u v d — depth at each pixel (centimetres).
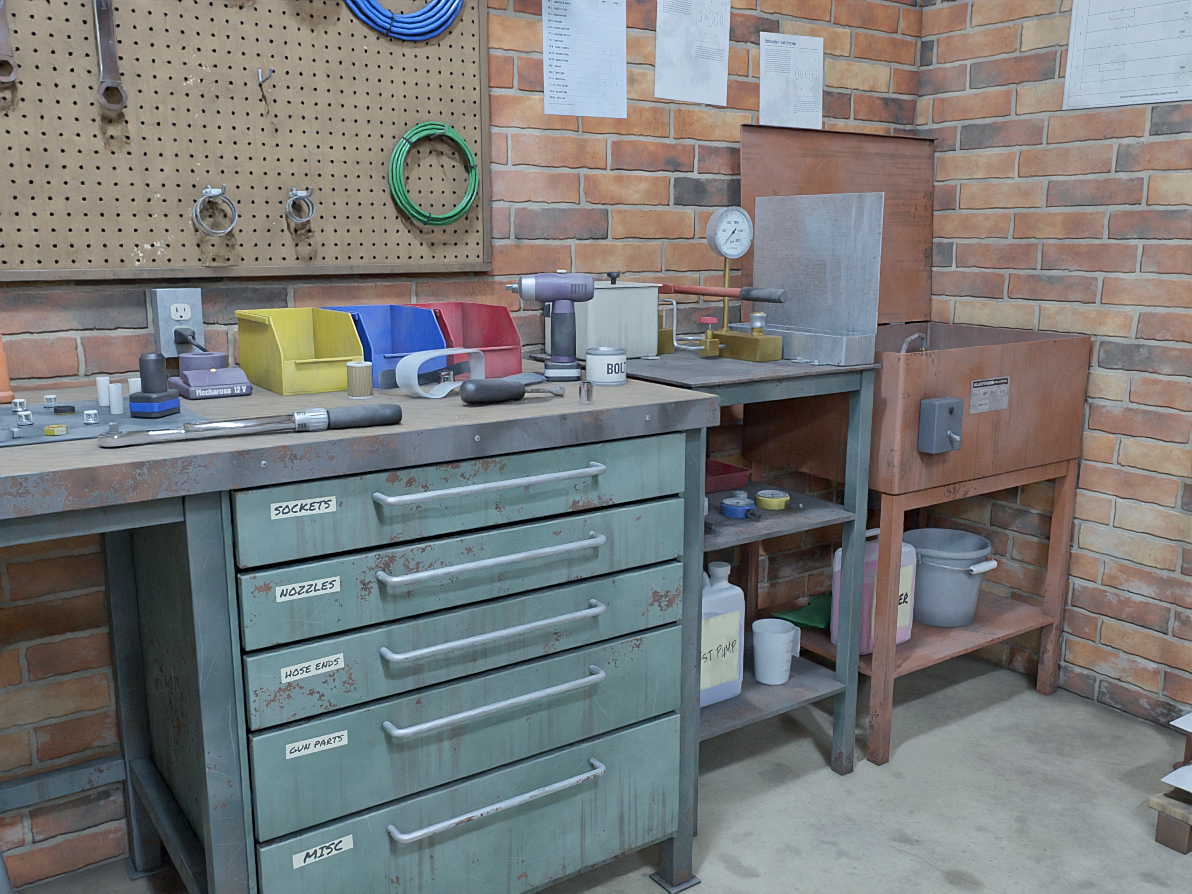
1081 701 268.0
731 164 256.5
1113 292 251.0
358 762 146.9
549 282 185.1
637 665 173.4
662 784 181.2
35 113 169.6
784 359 222.9
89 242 177.2
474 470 149.7
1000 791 224.6
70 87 171.8
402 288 213.2
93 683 191.9
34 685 186.2
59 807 192.1
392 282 211.8
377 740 148.1
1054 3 254.8
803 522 212.3
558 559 160.7
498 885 164.5
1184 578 244.9
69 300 179.2
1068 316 261.0
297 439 135.5
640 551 169.7
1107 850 203.1
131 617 186.4
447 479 147.5
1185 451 241.4
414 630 148.5
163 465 124.6
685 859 191.1
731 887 191.5
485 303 224.5
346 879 148.9
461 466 148.4
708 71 247.7
